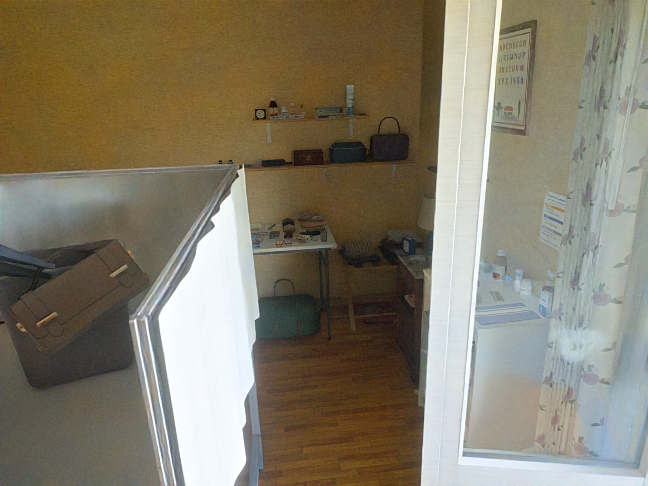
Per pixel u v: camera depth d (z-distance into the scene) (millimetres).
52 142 2971
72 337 954
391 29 2994
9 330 1248
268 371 2778
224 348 913
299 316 3104
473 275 1107
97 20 2779
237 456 1005
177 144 3068
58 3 2726
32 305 917
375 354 2919
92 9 2757
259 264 3416
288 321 3105
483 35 934
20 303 916
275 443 2206
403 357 2737
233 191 1288
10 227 1648
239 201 1373
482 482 1310
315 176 3250
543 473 1273
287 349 3010
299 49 2967
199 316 700
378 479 1982
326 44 2976
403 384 2614
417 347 2517
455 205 1045
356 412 2399
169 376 548
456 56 942
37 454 1094
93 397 1296
